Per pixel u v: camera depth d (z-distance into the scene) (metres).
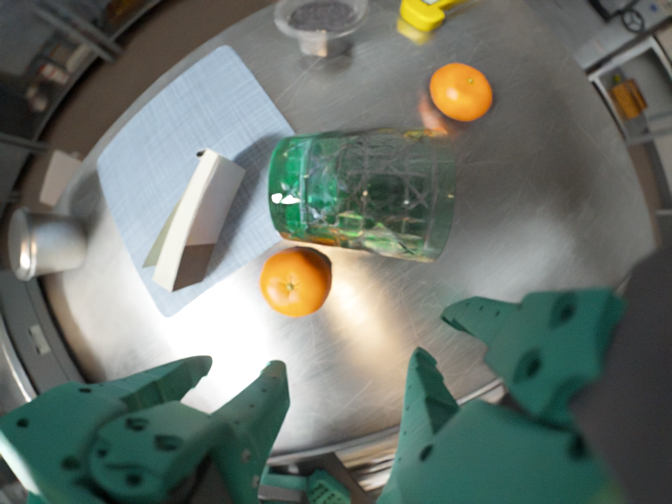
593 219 0.199
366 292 0.205
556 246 0.202
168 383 0.076
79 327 0.212
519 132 0.195
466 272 0.204
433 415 0.061
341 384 0.211
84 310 0.210
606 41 0.566
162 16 1.012
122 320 0.210
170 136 0.196
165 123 0.195
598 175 0.196
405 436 0.062
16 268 0.119
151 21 1.013
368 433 0.214
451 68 0.158
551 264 0.203
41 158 1.075
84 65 0.853
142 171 0.198
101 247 0.205
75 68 0.849
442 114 0.195
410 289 0.205
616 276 0.203
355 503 0.193
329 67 0.193
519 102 0.193
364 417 0.213
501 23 0.186
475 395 0.203
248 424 0.055
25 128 0.846
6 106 0.607
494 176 0.198
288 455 0.214
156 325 0.209
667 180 0.932
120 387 0.058
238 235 0.201
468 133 0.196
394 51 0.191
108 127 1.067
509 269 0.203
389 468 0.207
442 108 0.180
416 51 0.191
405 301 0.205
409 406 0.073
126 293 0.208
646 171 1.049
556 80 0.189
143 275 0.204
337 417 0.213
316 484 0.175
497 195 0.199
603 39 0.574
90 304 0.209
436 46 0.190
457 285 0.204
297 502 0.127
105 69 1.035
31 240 0.124
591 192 0.197
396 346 0.208
